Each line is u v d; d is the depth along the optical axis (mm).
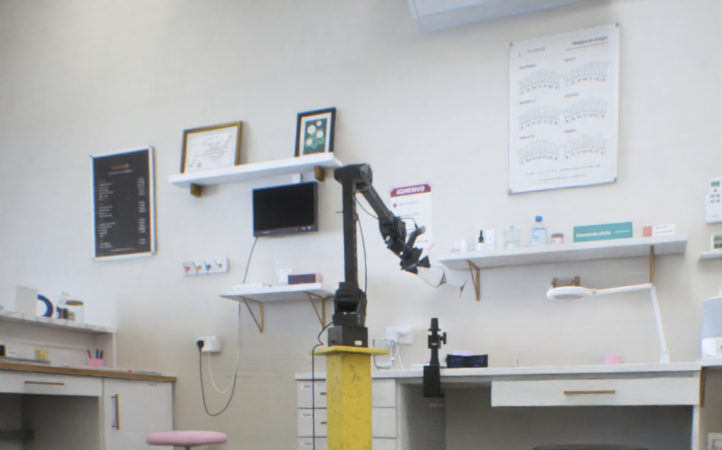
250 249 3044
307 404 2382
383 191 2825
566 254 2483
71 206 3360
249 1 2985
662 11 2448
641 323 2523
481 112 2677
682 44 2432
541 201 2619
